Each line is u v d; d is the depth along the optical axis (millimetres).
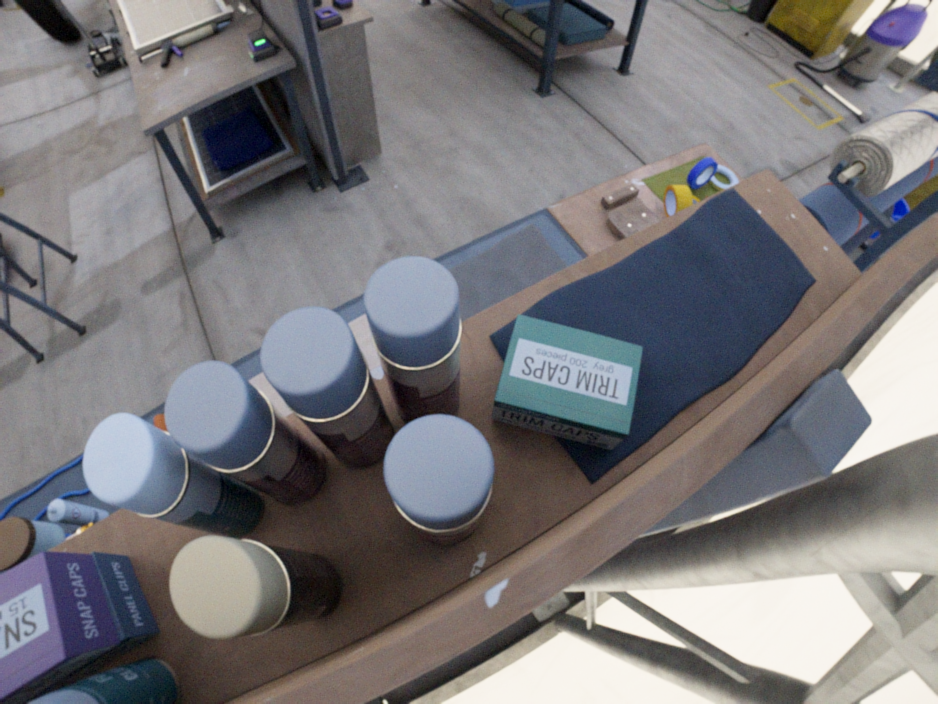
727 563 376
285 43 2018
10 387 2061
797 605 678
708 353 533
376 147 2655
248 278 2349
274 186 2609
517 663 1581
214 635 227
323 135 2248
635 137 2849
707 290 569
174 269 2373
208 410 282
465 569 438
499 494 468
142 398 2070
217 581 241
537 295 559
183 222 2509
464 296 1275
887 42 3096
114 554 399
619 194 1405
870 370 1864
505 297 1278
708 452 202
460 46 3240
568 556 184
